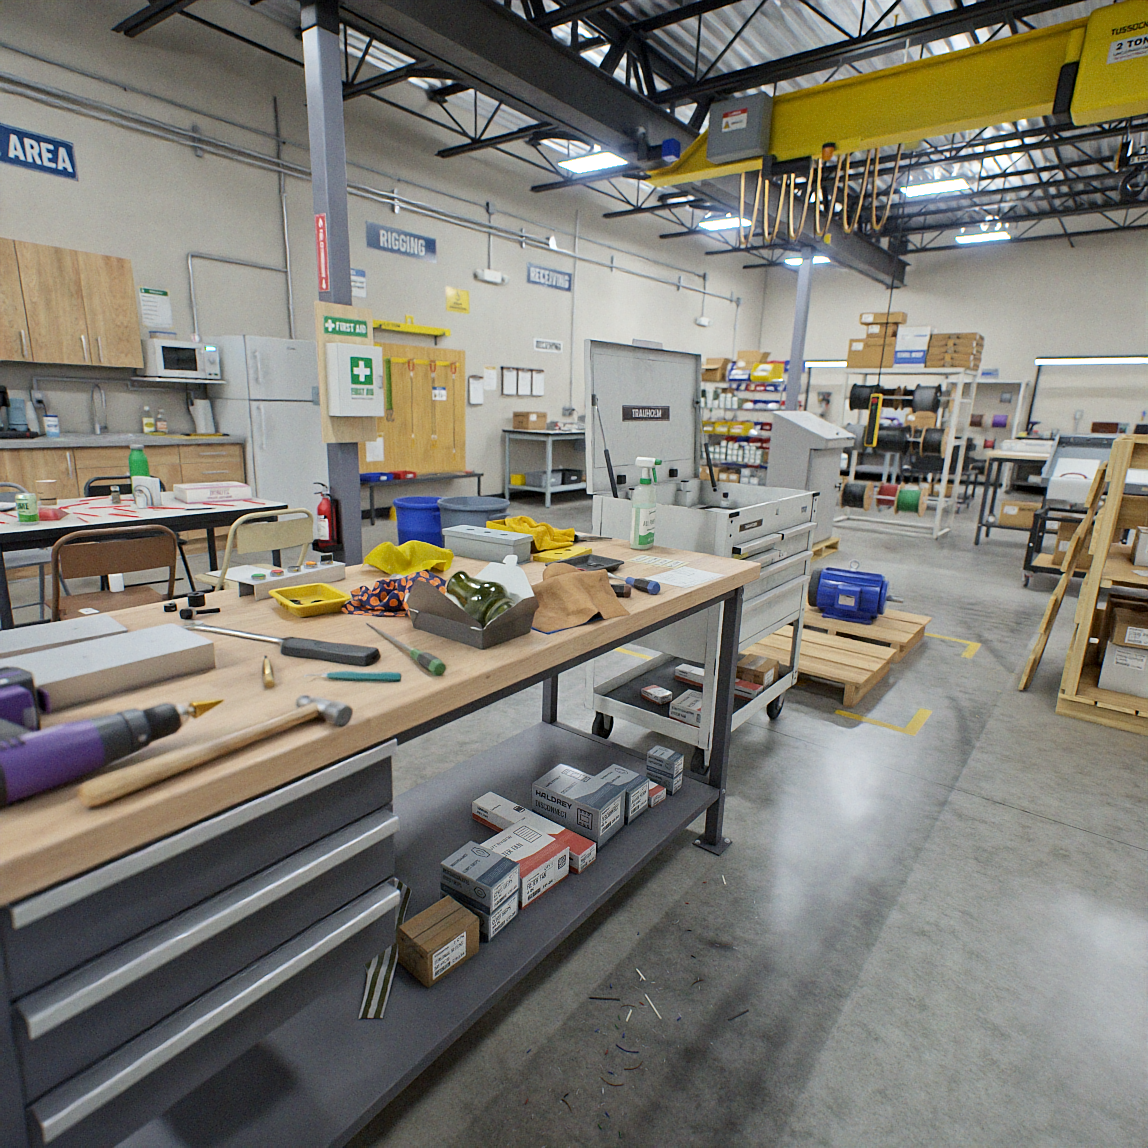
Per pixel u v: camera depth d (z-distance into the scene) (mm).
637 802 1949
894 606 4881
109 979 775
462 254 7939
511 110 7681
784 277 13728
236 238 6030
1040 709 3288
